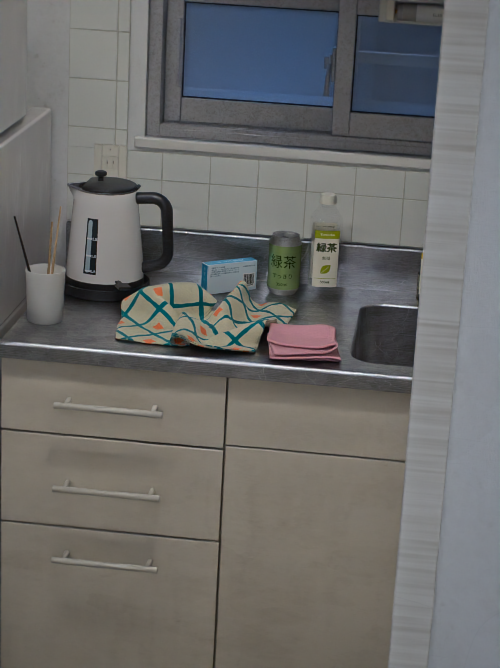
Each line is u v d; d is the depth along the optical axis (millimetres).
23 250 3208
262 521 3199
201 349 3153
